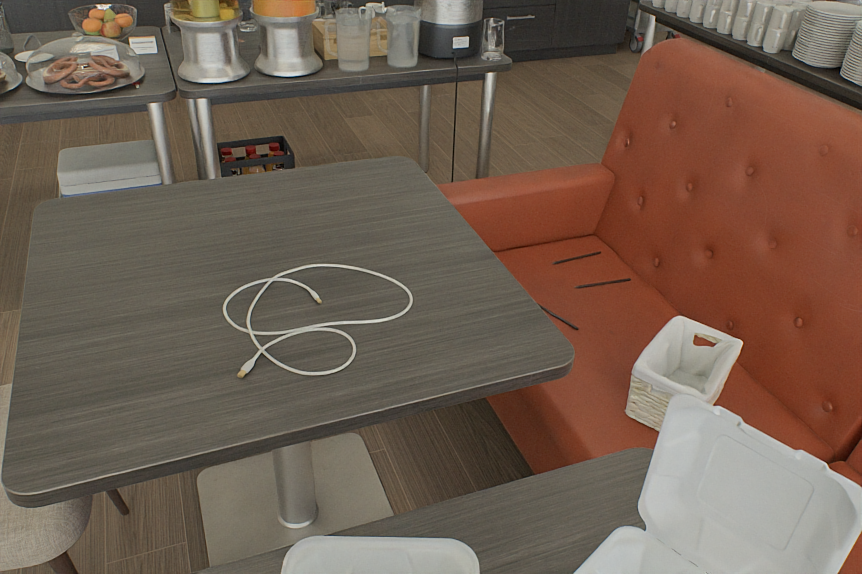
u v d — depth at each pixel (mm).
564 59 5221
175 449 1048
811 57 2676
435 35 2576
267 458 2009
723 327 1794
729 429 799
